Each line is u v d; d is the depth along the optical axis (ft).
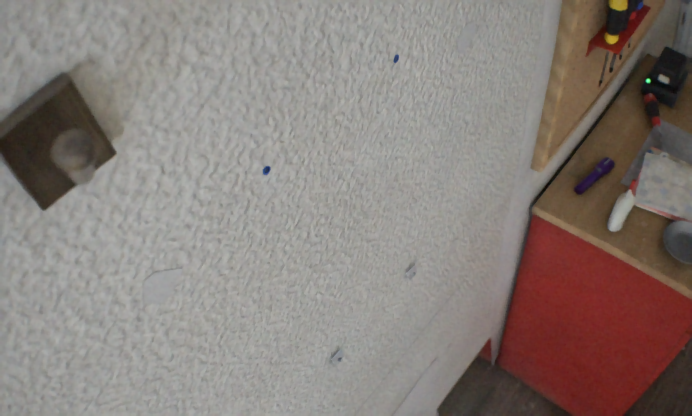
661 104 4.201
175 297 1.326
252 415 1.977
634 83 4.392
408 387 3.616
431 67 1.764
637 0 2.783
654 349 3.903
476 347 4.878
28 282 0.970
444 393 4.744
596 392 4.976
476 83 2.102
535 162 3.245
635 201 3.591
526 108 2.723
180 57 1.006
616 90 4.345
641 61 4.743
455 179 2.430
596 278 3.864
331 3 1.252
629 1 2.658
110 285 1.142
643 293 3.599
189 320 1.413
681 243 3.370
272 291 1.666
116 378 1.295
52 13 0.768
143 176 1.073
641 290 3.595
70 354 1.139
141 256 1.172
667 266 3.303
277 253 1.584
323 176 1.577
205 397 1.660
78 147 0.683
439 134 2.064
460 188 2.538
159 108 1.025
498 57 2.146
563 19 2.454
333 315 2.109
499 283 4.276
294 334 1.925
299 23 1.204
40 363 1.078
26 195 0.888
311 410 2.419
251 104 1.209
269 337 1.793
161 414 1.518
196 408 1.650
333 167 1.595
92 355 1.195
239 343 1.663
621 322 3.994
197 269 1.339
